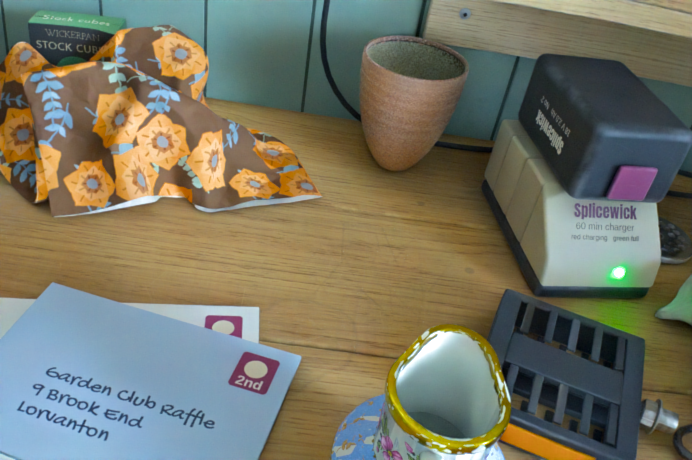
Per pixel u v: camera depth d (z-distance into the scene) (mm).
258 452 332
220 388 360
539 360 385
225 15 582
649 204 470
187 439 332
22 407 332
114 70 459
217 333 390
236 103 627
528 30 566
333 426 358
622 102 436
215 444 332
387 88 497
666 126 417
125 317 390
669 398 409
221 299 421
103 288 414
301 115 628
